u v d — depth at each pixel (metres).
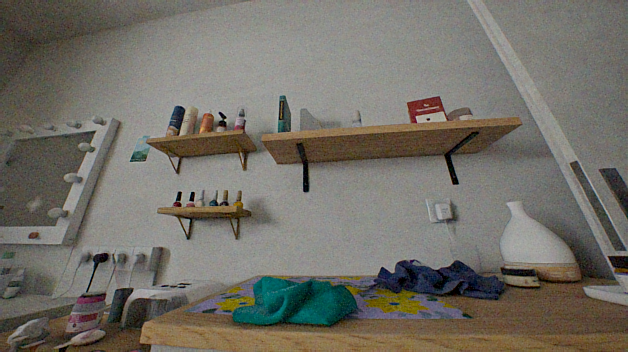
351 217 0.701
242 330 0.228
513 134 0.736
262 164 0.822
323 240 0.684
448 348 0.198
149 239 0.763
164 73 1.129
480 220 0.643
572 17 0.681
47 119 1.125
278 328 0.232
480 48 0.911
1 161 0.988
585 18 0.672
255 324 0.241
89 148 0.889
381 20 1.065
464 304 0.297
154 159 0.904
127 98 1.092
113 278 0.722
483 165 0.708
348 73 0.948
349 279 0.541
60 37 1.468
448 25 0.992
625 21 0.646
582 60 0.608
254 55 1.082
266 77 1.005
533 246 0.436
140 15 1.352
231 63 1.081
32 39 1.469
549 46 0.645
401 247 0.645
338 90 0.916
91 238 0.796
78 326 0.398
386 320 0.249
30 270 0.776
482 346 0.195
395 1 1.114
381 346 0.206
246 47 1.117
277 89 0.965
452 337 0.201
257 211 0.751
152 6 1.302
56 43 1.462
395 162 0.755
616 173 0.467
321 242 0.683
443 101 0.828
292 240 0.697
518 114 0.764
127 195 0.851
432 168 0.728
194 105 0.998
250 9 1.261
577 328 0.200
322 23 1.114
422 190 0.704
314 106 0.899
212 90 1.021
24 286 0.753
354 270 0.638
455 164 0.723
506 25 0.703
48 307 0.575
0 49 1.322
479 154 0.725
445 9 1.041
